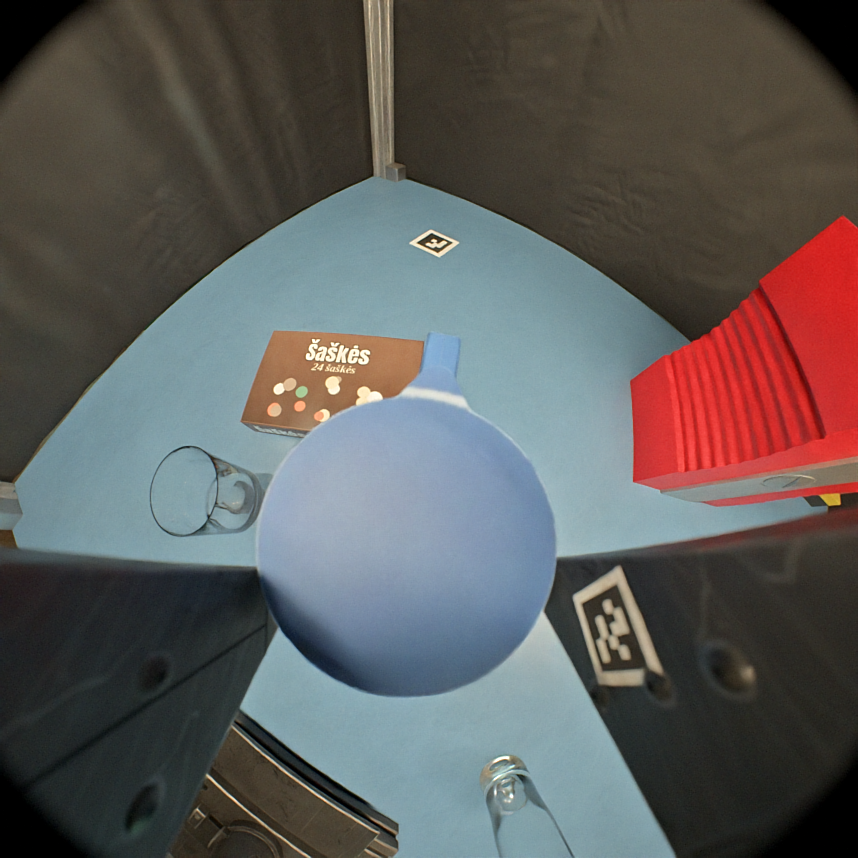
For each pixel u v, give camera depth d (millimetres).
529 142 340
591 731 201
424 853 144
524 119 310
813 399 112
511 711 212
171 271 330
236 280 383
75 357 258
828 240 97
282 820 129
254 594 58
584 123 269
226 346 337
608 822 155
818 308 108
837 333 97
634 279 427
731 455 185
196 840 108
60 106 108
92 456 263
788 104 119
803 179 152
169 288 342
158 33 122
